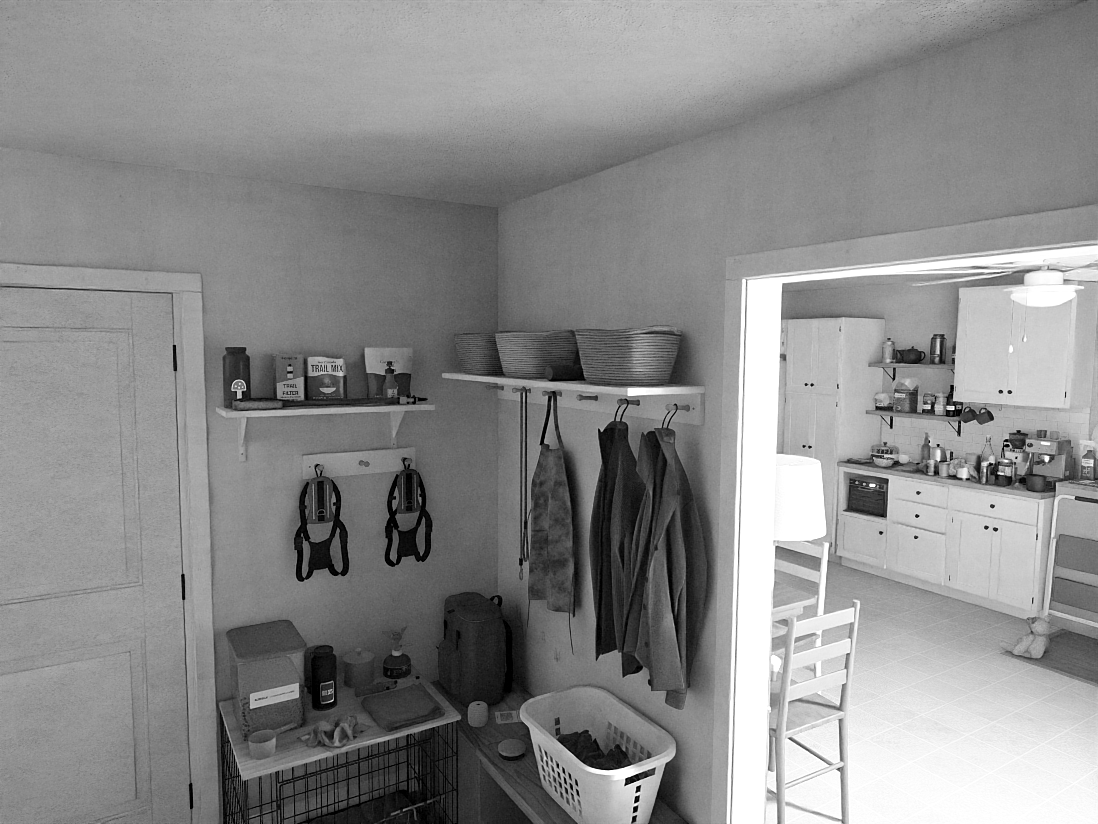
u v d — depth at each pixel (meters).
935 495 5.476
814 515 2.292
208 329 2.519
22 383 2.261
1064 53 1.255
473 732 2.644
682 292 2.106
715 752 2.037
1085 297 4.943
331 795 2.862
